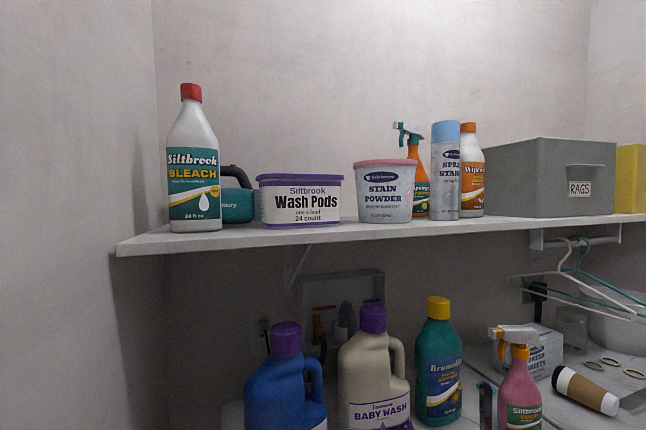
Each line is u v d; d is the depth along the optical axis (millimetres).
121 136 451
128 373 451
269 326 796
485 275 1062
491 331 579
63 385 281
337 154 846
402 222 614
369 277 896
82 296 319
